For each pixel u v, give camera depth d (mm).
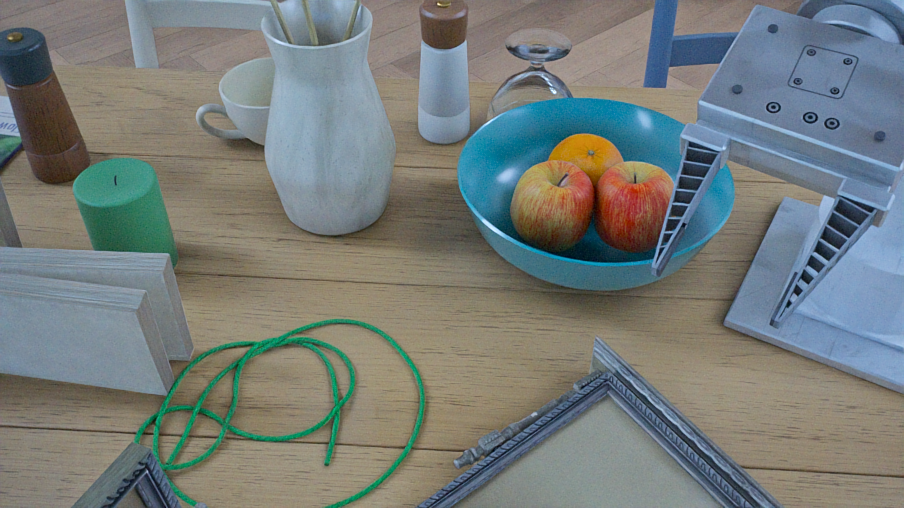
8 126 994
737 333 777
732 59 537
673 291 816
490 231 756
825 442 693
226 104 933
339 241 864
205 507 473
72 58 2573
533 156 905
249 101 998
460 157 822
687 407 717
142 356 683
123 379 713
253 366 746
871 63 516
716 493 613
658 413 663
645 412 658
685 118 1026
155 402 717
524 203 778
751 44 540
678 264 750
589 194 780
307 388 729
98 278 683
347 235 871
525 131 896
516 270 835
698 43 1377
